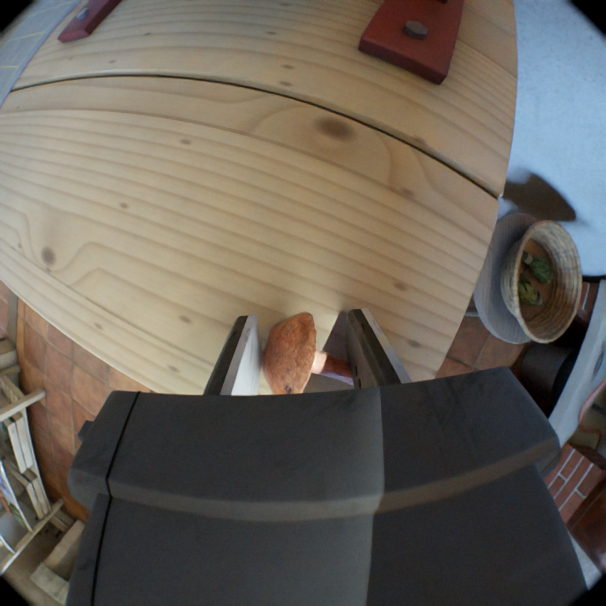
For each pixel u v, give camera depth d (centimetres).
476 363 99.9
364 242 11.9
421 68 9.7
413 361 12.6
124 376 102.8
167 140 11.2
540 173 41.4
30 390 107.6
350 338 10.5
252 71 10.6
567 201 42.0
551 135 29.0
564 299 45.2
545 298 49.8
